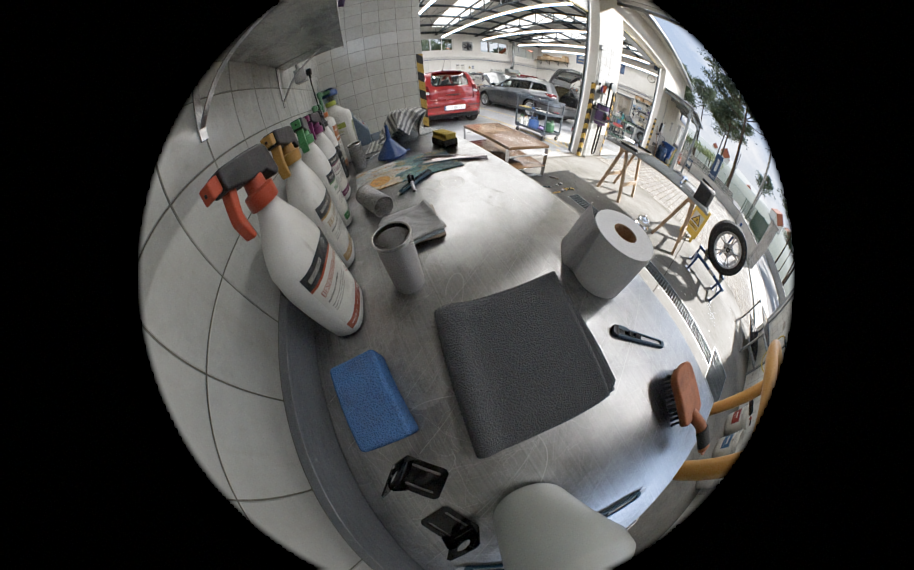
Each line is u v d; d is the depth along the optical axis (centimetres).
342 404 16.6
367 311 27.9
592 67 155.4
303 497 7.4
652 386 18.4
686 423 10.0
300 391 15.6
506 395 20.0
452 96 333.4
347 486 11.1
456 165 54.6
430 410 20.1
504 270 31.9
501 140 197.9
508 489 13.6
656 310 25.8
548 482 13.5
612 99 194.9
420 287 30.2
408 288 28.5
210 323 9.5
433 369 23.2
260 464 5.9
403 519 10.3
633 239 23.4
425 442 17.7
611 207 196.7
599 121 221.6
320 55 62.1
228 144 12.2
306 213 21.7
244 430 7.3
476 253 34.1
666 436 12.4
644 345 22.5
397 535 8.1
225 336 11.7
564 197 202.5
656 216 195.4
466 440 17.9
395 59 100.6
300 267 14.9
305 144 22.7
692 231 159.6
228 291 14.6
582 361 21.5
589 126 247.7
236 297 16.2
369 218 41.3
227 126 9.9
